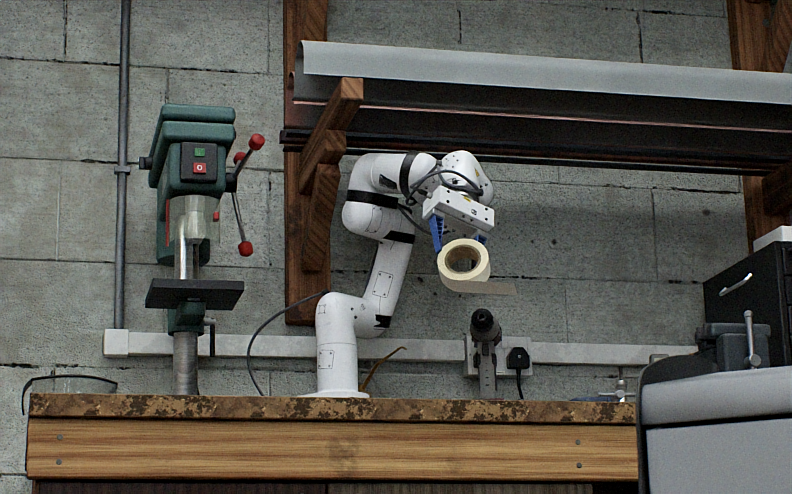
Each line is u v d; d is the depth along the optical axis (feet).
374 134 11.013
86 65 11.234
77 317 10.734
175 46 11.427
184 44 11.448
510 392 11.305
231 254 11.101
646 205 11.961
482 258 9.176
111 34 11.339
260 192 11.274
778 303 10.181
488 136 10.977
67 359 10.642
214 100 11.385
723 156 11.511
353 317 10.123
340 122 10.173
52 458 8.230
